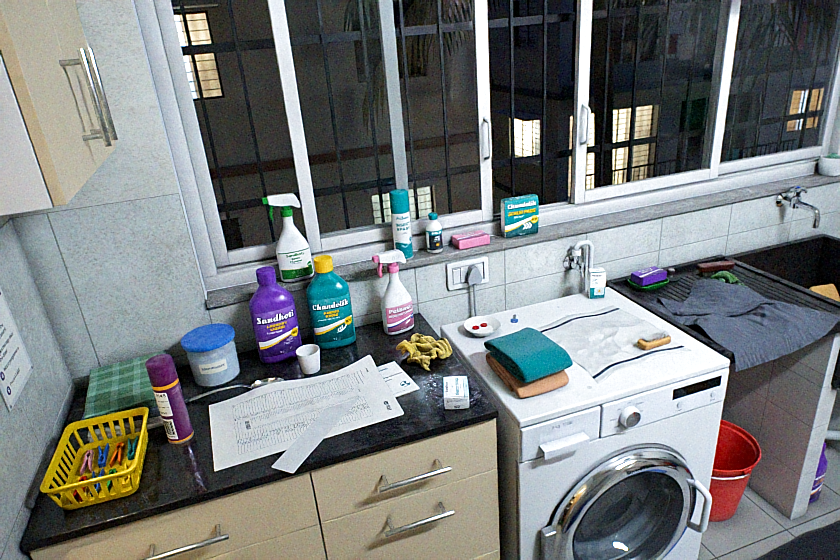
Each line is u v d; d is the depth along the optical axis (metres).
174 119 1.452
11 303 1.261
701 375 1.459
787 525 2.013
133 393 1.376
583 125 1.843
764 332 1.641
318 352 1.517
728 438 2.129
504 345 1.454
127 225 1.445
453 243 1.810
